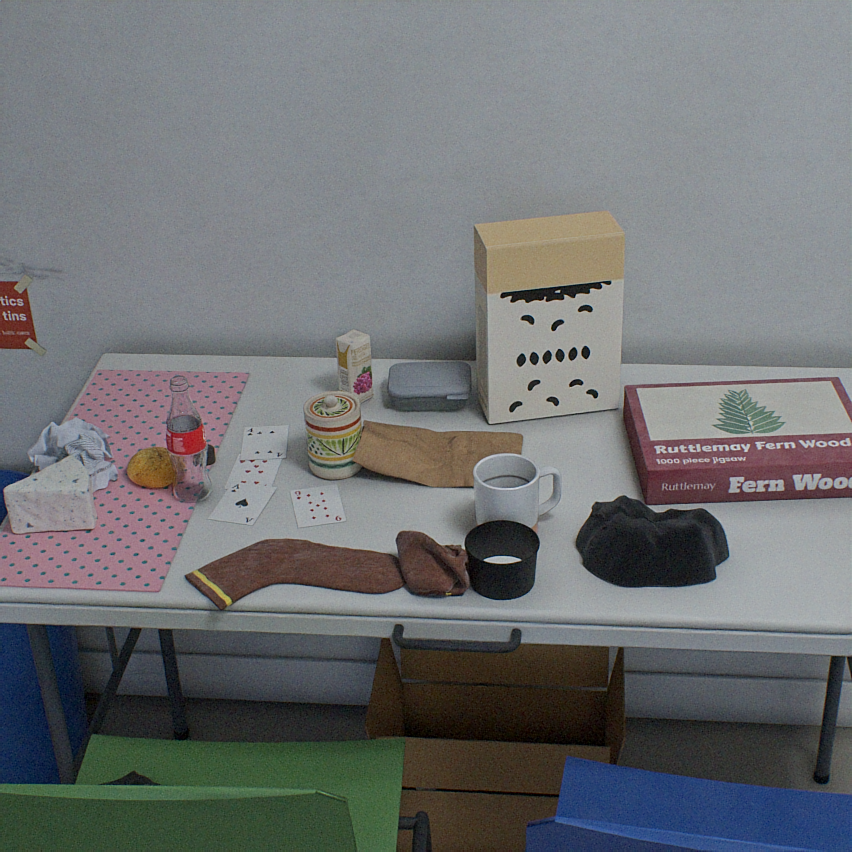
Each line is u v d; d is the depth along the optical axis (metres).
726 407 2.017
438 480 1.986
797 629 1.715
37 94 2.162
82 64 2.131
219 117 2.152
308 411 1.970
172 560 1.855
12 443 2.492
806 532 1.859
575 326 2.044
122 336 2.361
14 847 1.484
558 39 2.042
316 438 1.965
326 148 2.160
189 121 2.160
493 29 2.044
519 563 1.733
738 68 2.037
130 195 2.231
